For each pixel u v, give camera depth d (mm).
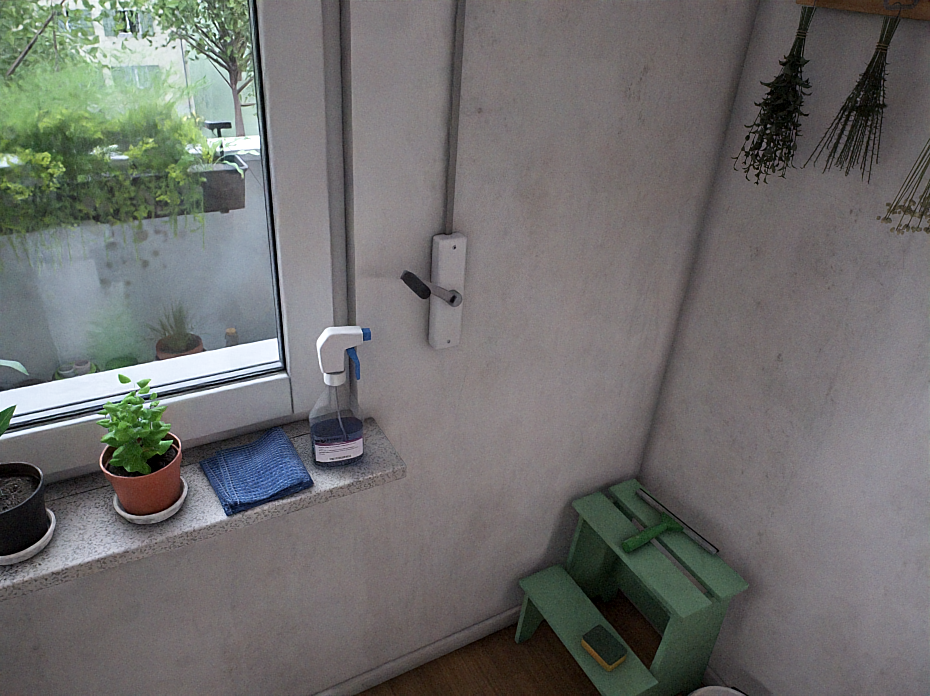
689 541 1647
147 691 1384
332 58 996
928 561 1221
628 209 1385
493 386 1445
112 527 1033
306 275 1124
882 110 1072
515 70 1107
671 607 1479
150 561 1228
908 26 1071
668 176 1395
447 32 1020
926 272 1125
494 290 1315
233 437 1299
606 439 1746
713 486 1660
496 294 1323
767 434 1484
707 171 1445
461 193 1171
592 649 1609
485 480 1586
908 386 1191
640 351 1636
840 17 1162
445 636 1829
